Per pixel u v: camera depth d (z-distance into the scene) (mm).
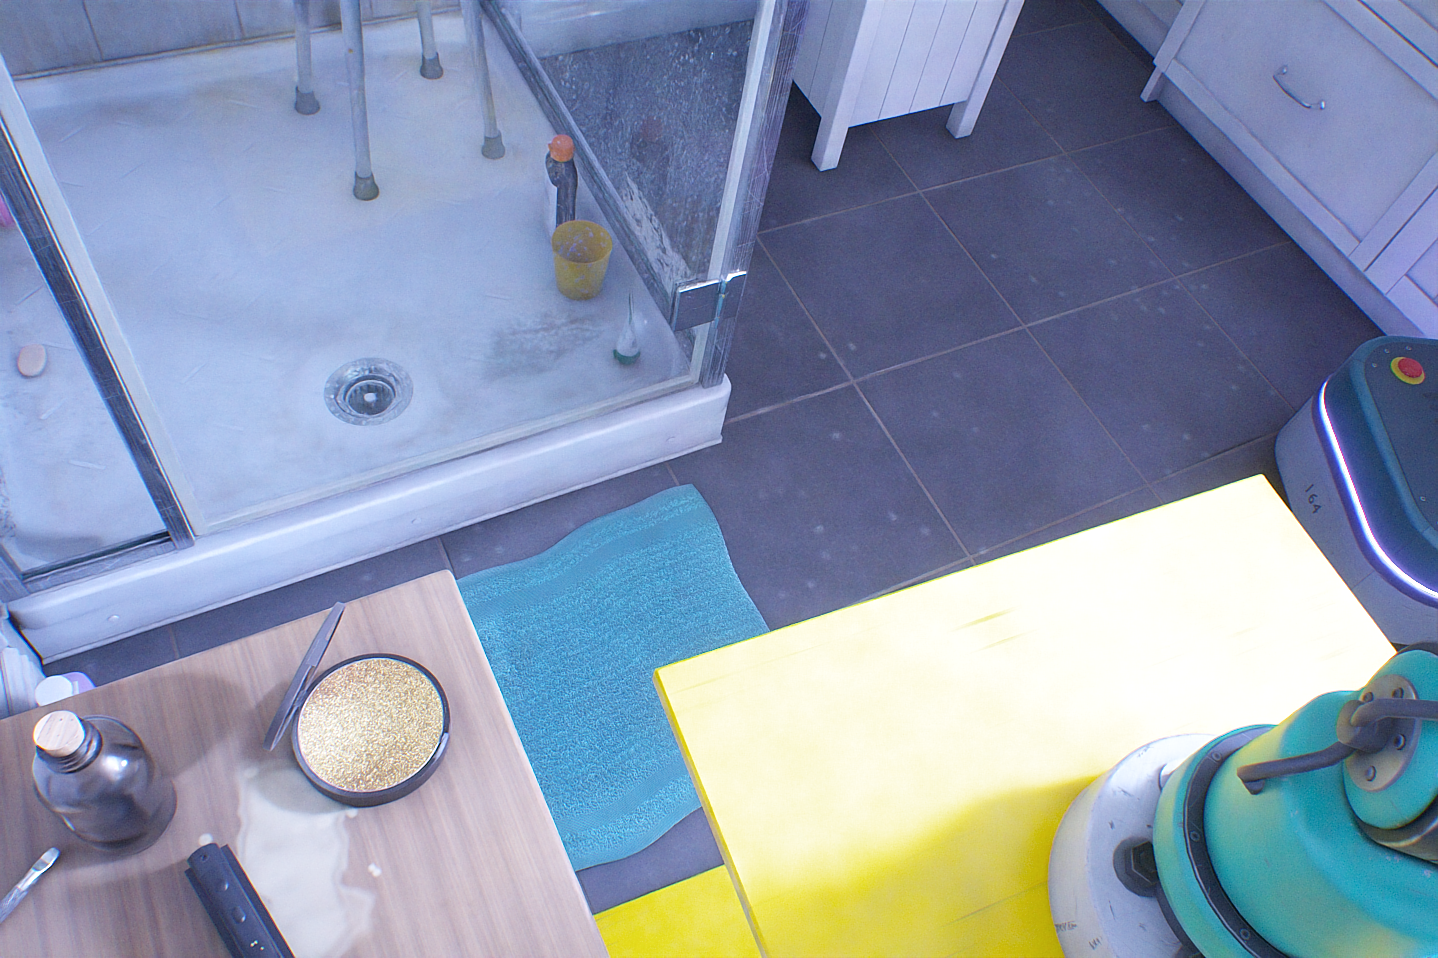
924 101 2031
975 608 624
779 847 535
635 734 1399
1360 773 385
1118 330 1926
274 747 531
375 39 1909
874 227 1983
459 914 501
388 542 1490
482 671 566
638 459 1615
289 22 1843
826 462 1683
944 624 615
